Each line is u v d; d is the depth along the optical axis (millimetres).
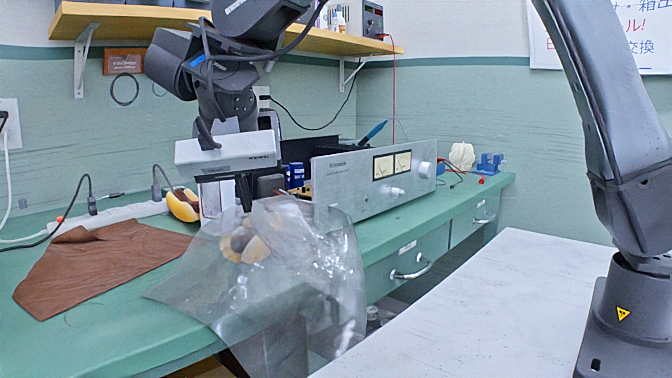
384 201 726
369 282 630
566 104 1056
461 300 338
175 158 308
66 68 735
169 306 381
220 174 404
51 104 722
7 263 441
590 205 1050
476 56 1235
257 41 346
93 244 525
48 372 244
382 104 1533
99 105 825
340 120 1561
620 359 205
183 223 679
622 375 190
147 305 378
